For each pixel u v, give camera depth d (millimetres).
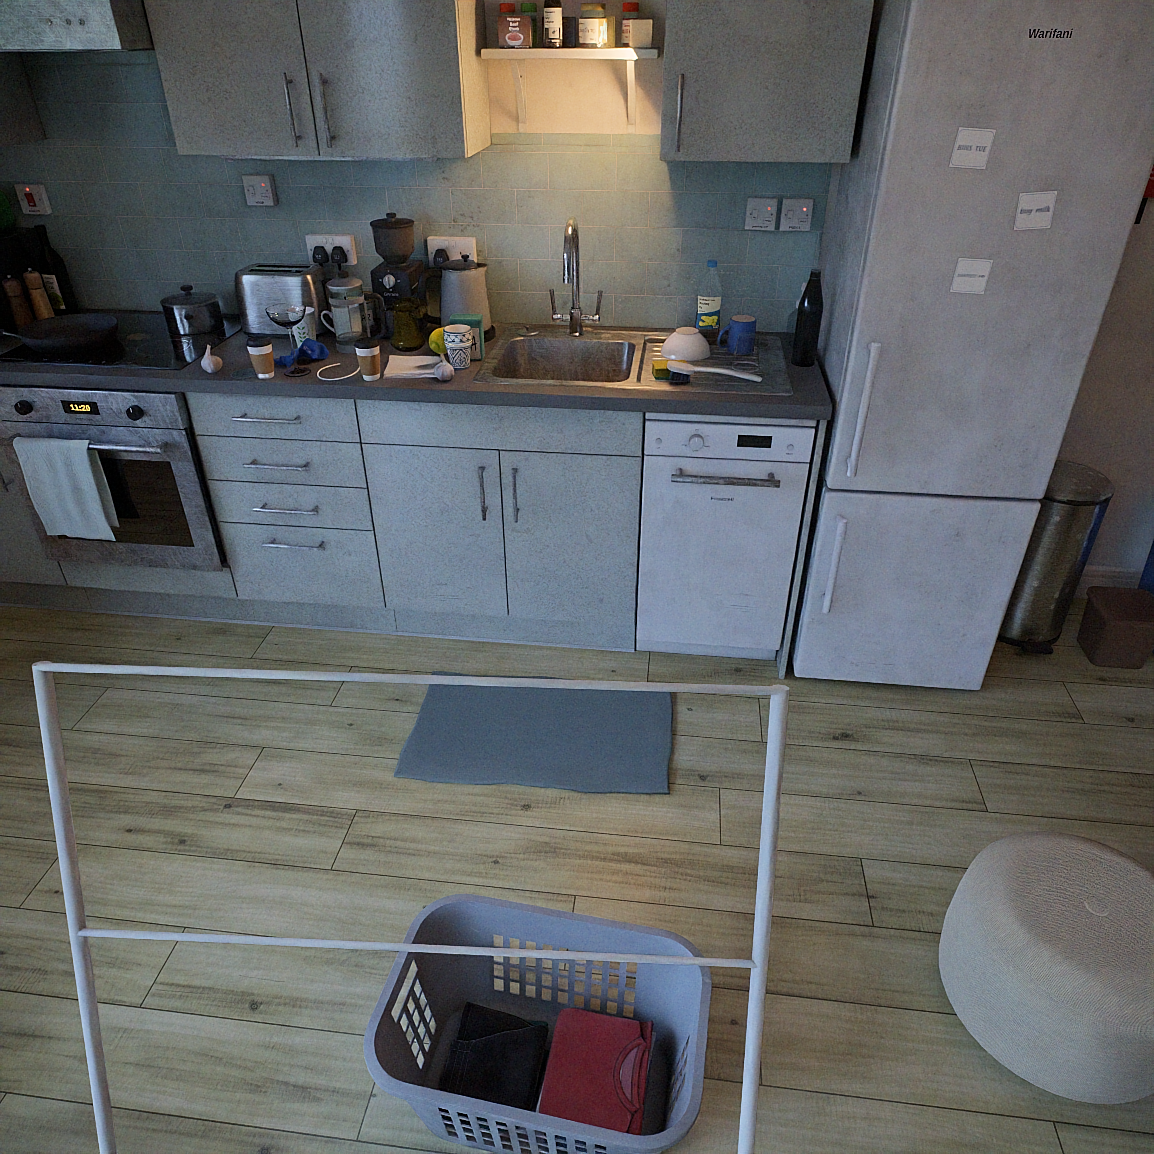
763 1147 1572
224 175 2643
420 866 2098
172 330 2673
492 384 2314
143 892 2037
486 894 2030
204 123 2275
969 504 2253
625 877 2069
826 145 2124
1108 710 2563
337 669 2738
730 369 2419
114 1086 1666
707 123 2130
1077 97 1744
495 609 2704
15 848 2147
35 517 2679
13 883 2060
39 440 2455
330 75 2176
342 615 2878
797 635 2627
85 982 768
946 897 2018
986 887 1667
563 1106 1539
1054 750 2424
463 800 2275
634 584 2588
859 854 2123
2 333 2518
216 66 2197
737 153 2158
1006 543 2300
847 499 2288
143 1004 1805
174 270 2826
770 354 2510
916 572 2381
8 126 2501
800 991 1824
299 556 2686
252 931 1949
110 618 2977
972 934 1639
